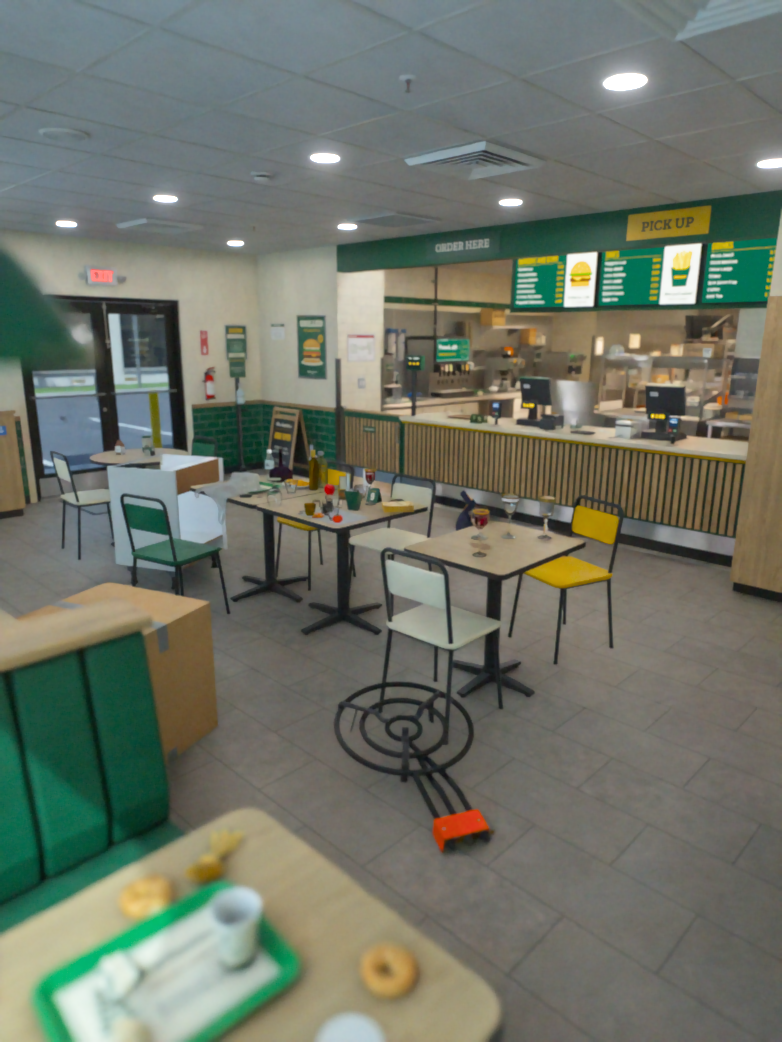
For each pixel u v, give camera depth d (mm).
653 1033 1831
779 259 4882
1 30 2380
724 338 14746
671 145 3732
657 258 7265
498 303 11526
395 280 9784
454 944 2094
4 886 1629
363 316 8359
